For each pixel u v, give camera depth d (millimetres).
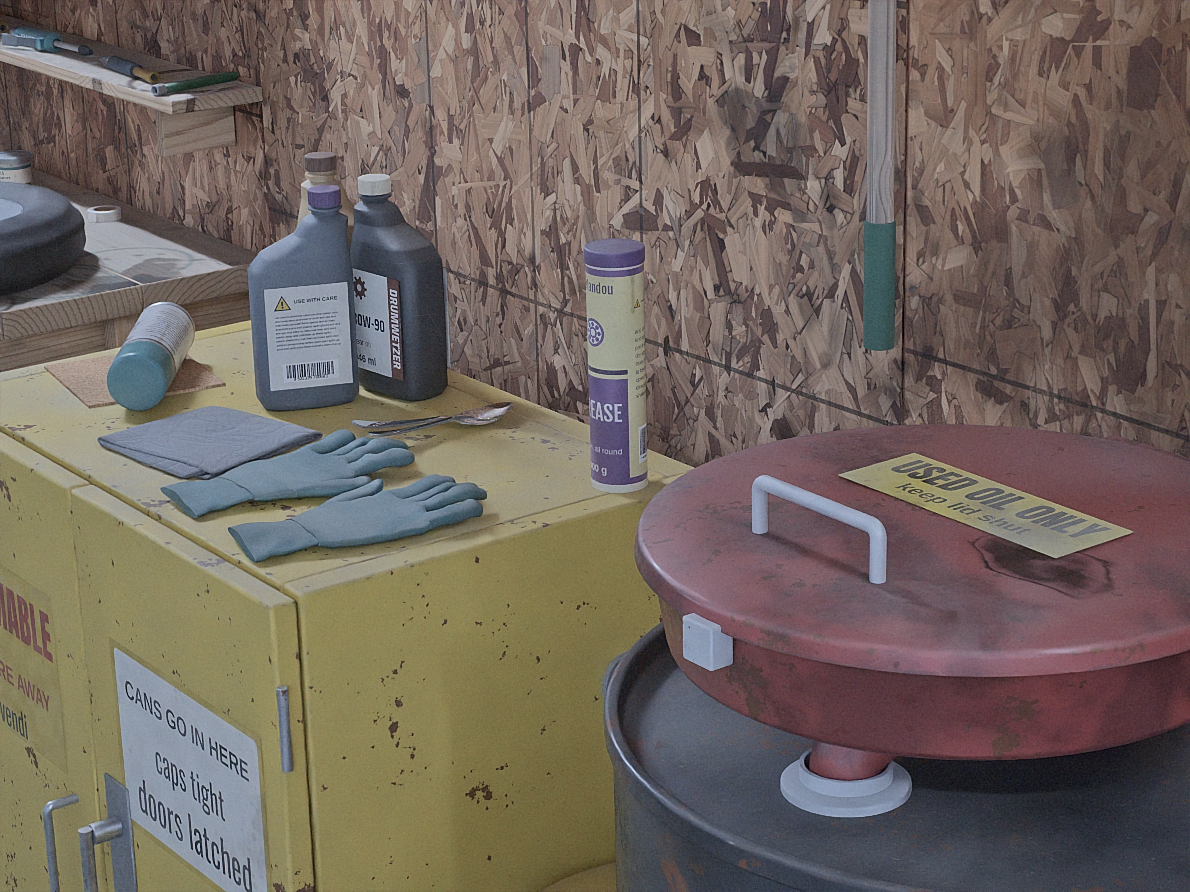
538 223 2936
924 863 1575
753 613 1542
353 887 2384
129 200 3780
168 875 2560
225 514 2467
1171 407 2218
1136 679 1518
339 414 2749
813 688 1537
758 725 1767
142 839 2594
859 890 1527
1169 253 2184
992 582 1558
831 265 2540
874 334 2402
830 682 1528
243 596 2294
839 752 1647
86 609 2587
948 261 2404
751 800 1661
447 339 2796
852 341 2539
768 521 1666
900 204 2441
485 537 2392
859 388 2545
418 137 3104
